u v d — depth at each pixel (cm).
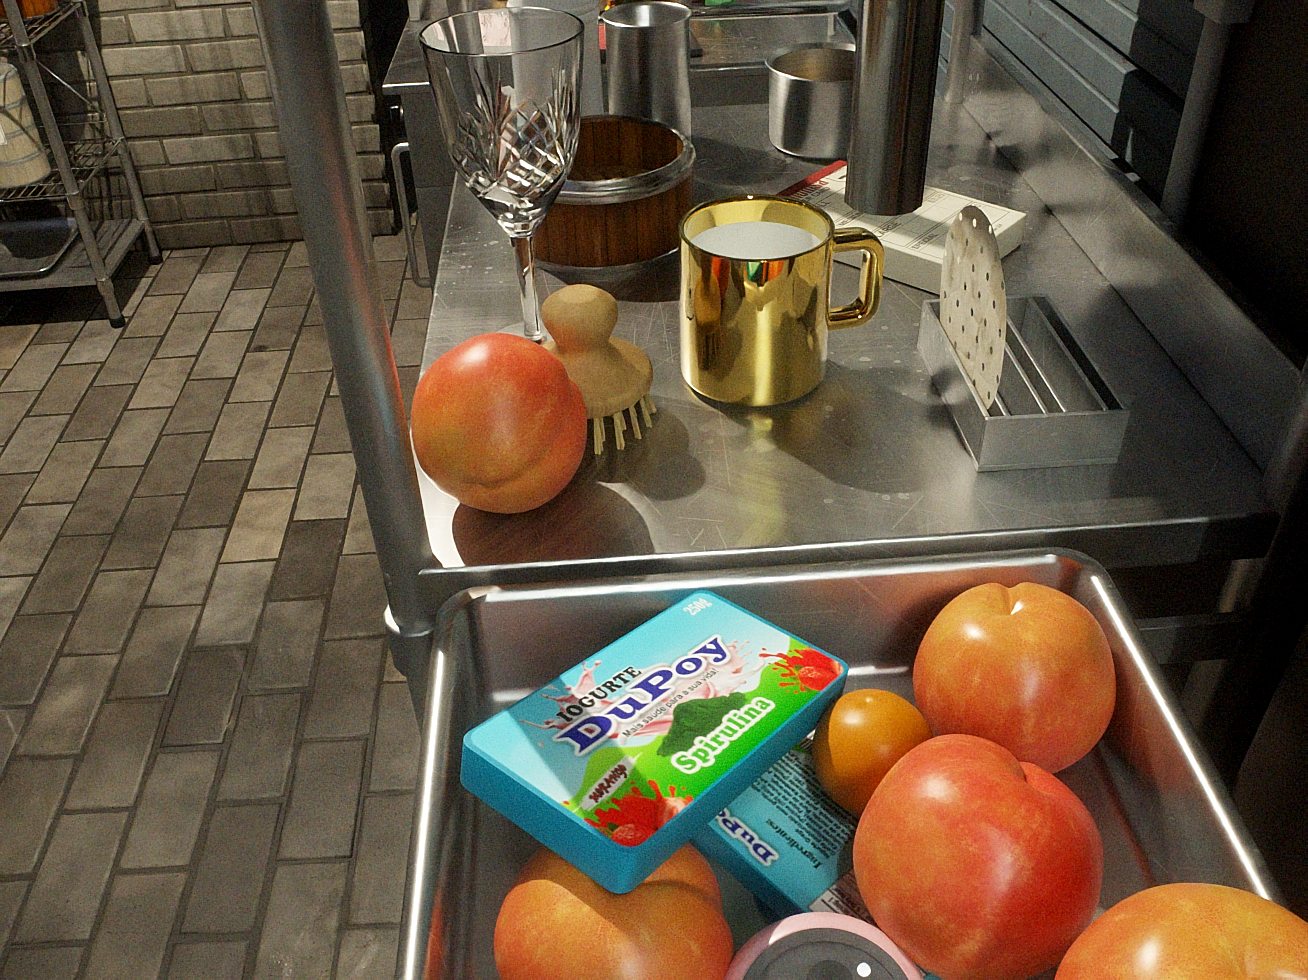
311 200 41.1
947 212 76.1
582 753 39.6
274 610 186.1
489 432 50.1
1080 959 30.3
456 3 91.2
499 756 38.8
